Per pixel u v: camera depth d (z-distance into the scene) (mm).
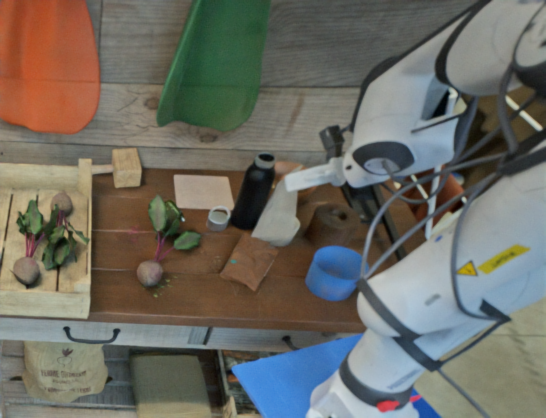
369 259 1405
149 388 1863
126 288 1326
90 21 1326
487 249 750
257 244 1407
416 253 828
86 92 1501
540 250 731
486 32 796
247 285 1322
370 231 875
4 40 1412
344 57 1417
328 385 1088
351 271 1334
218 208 1529
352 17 1355
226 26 1308
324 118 1533
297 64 1429
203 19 1334
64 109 1438
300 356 1222
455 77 838
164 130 1575
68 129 1585
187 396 1837
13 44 1369
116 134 1590
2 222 1463
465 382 2232
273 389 1163
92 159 1655
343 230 1377
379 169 1061
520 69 680
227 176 1633
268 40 1388
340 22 1362
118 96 1506
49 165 1507
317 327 1279
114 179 1587
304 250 1424
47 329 1370
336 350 1235
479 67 805
